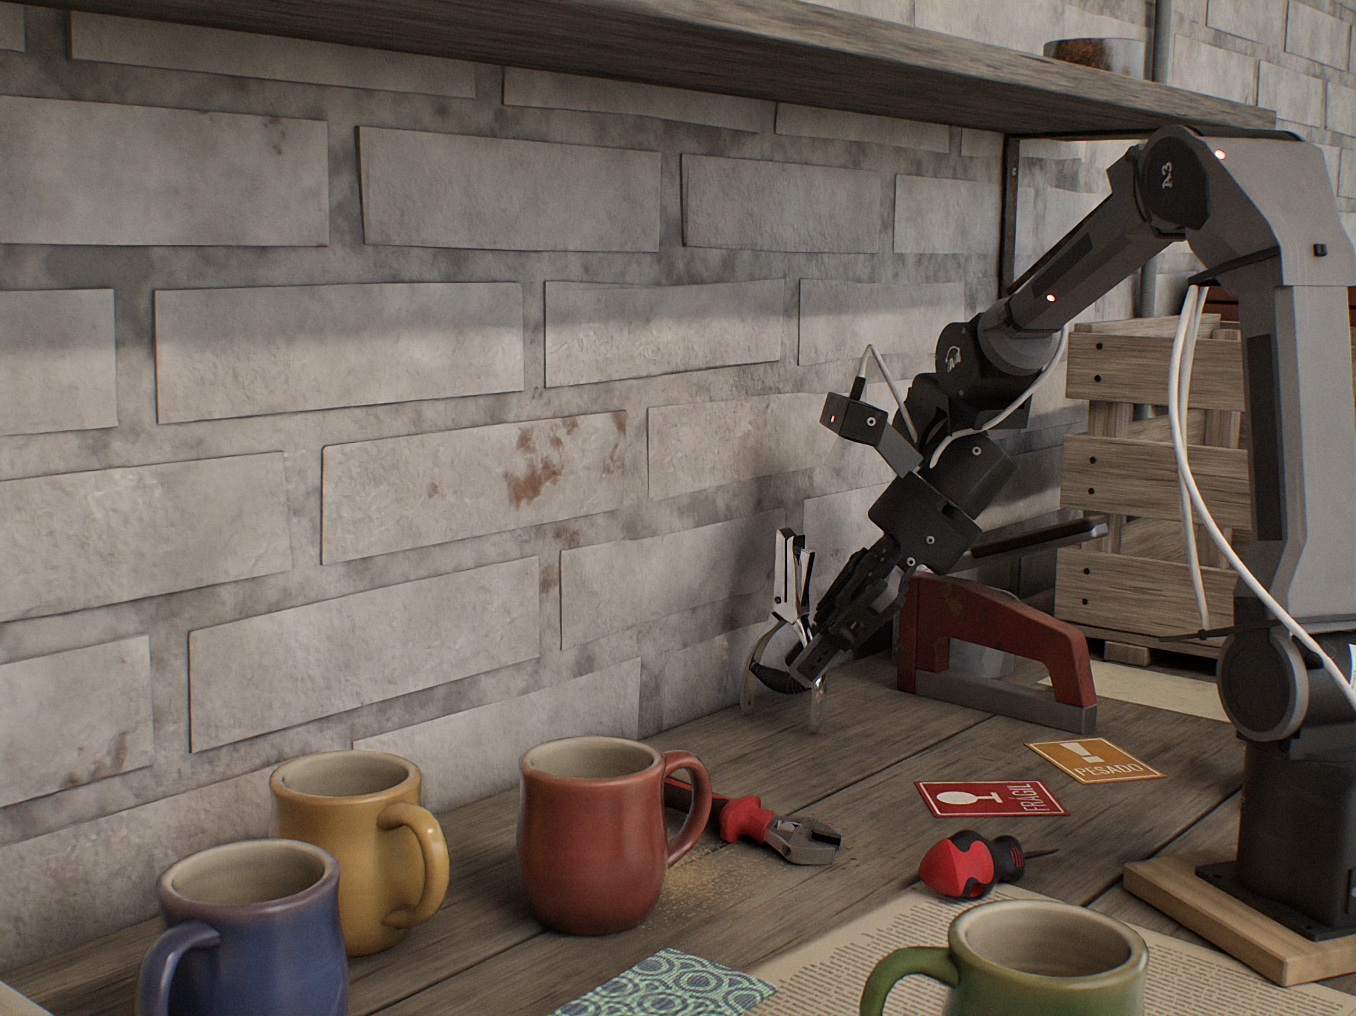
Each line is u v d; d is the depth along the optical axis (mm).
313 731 928
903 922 843
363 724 956
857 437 1082
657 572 1163
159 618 836
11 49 735
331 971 673
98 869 820
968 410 1119
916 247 1401
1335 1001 756
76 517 787
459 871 905
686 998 747
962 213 1459
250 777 892
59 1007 736
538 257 1032
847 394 1342
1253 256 814
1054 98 1141
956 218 1452
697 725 1187
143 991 615
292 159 865
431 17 767
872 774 1088
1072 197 1639
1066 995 586
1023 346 1071
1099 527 1151
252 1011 647
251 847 711
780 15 837
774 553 1281
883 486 1404
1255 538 832
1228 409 1290
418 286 950
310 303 887
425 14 756
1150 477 1339
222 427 854
